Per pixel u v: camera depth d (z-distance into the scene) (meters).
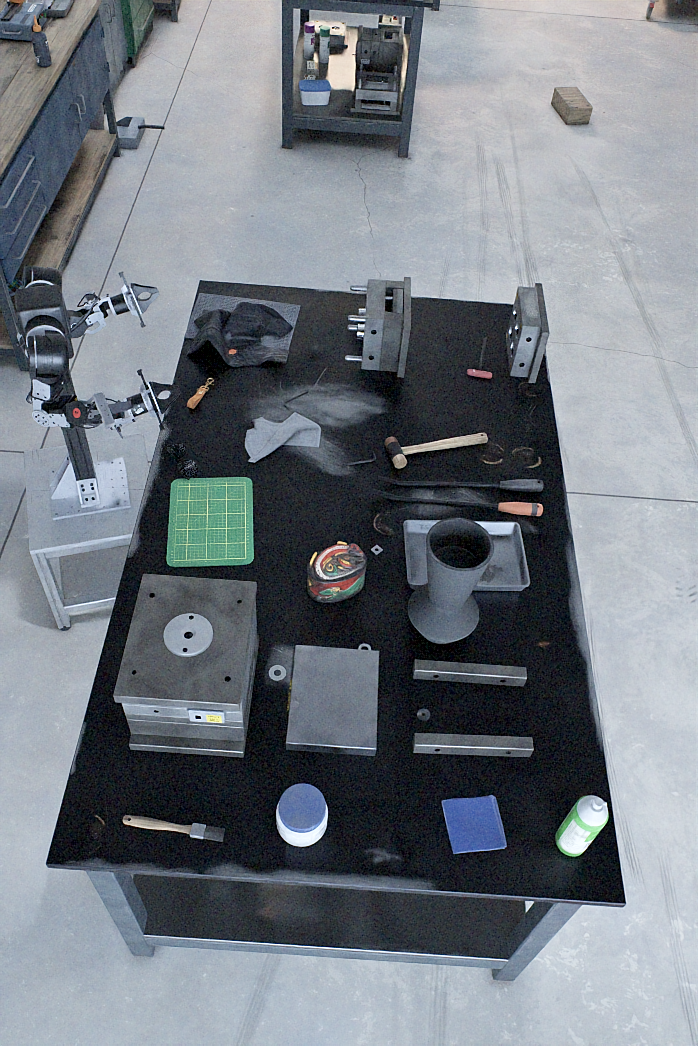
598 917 2.575
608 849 1.798
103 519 2.818
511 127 5.634
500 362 2.758
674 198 5.185
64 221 4.450
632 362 4.201
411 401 2.621
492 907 2.366
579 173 5.310
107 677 1.985
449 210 4.969
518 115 5.744
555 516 2.363
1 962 2.415
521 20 6.737
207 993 2.394
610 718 2.990
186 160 5.160
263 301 2.886
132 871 1.724
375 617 2.127
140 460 2.989
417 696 1.997
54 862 1.722
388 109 5.169
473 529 1.910
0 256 3.529
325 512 2.329
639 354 4.243
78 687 2.957
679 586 3.364
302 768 1.873
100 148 4.923
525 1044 2.358
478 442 2.509
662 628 3.236
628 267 4.705
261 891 2.360
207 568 2.192
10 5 4.141
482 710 1.983
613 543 3.482
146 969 2.424
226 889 2.359
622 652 3.161
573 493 3.641
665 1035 2.389
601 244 4.832
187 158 5.175
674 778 2.864
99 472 2.931
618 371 4.154
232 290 2.918
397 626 2.114
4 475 3.536
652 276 4.664
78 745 1.878
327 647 2.024
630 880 2.648
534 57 6.325
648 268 4.710
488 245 4.767
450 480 2.426
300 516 2.315
